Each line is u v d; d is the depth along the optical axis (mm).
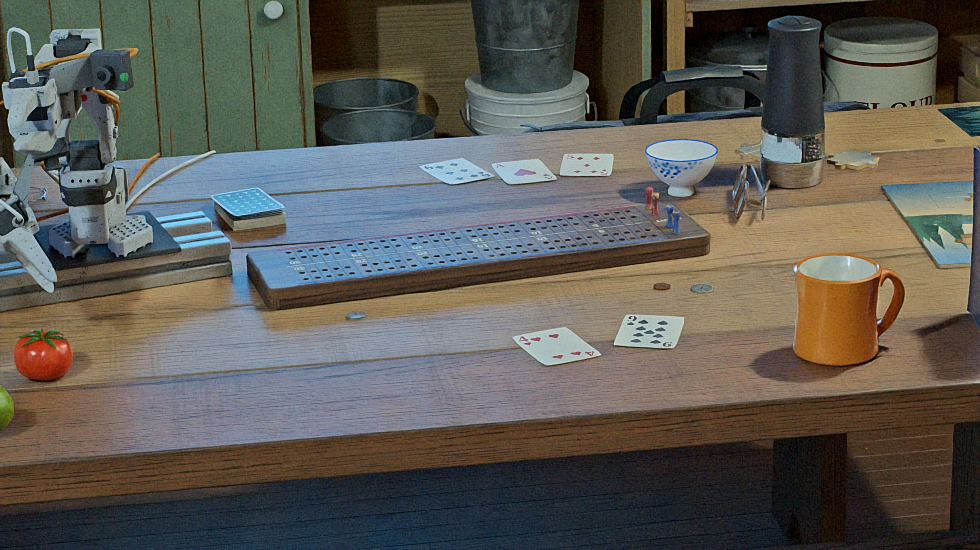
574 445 2366
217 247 2721
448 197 2976
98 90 2504
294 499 3973
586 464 4071
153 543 3838
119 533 3874
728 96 4979
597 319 2590
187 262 2721
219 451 2313
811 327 2452
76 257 2670
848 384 2412
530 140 3180
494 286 2693
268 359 2510
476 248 2732
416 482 4021
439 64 5180
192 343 2555
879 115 3245
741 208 2850
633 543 3798
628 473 4034
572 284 2689
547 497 3957
